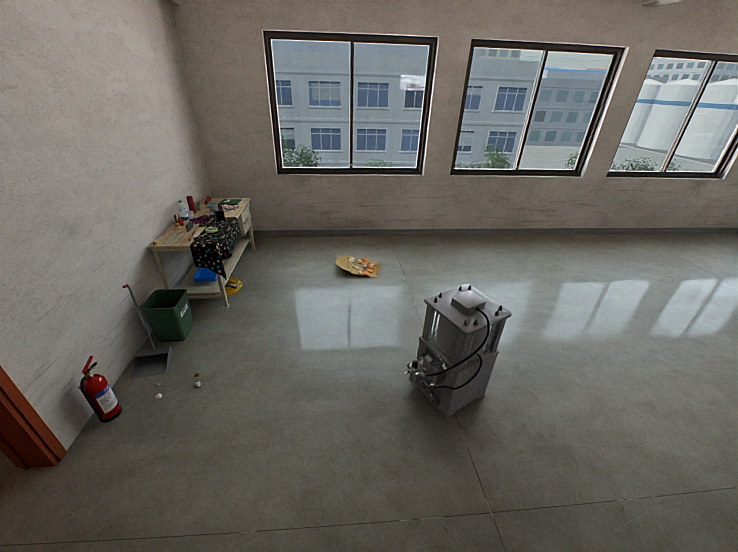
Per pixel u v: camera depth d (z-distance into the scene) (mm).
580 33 4049
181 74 3837
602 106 4591
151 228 3174
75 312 2218
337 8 3747
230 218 3715
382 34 3946
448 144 4634
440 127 4508
